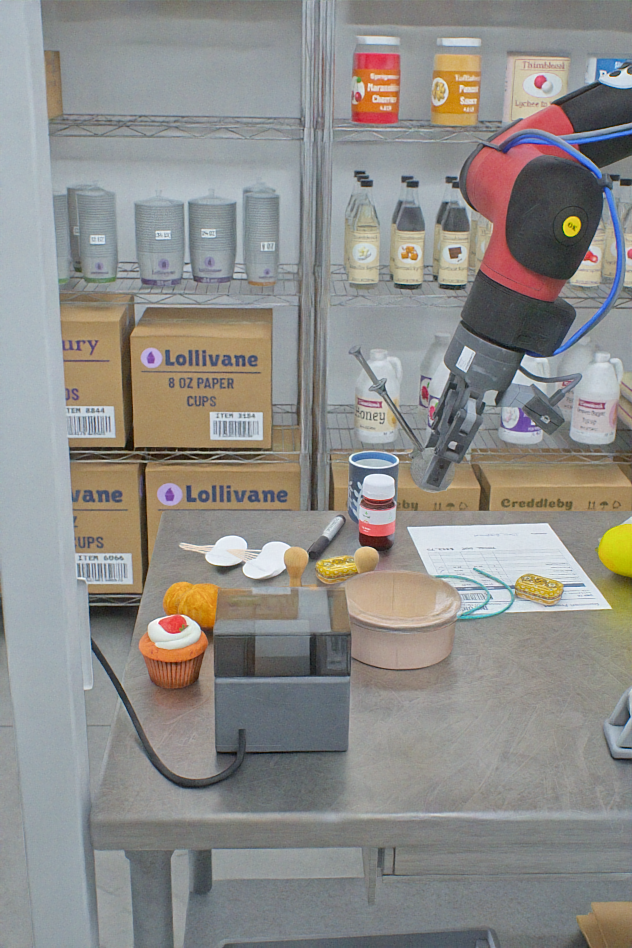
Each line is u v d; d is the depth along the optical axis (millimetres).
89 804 1075
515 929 1841
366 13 3017
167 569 1527
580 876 1196
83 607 1020
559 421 1159
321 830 1044
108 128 3093
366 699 1228
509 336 1106
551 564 1564
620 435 3469
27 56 800
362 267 2828
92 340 2856
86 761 1056
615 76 1183
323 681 1103
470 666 1299
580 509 3112
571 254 1071
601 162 1203
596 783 1093
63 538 935
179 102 3077
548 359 3375
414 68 3070
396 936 1595
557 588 1449
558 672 1290
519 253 1069
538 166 1067
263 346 2877
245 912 1866
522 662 1309
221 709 1109
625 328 3350
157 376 2897
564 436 3463
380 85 2712
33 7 811
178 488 2990
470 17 3030
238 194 3169
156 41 3020
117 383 2899
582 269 2856
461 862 1184
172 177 3146
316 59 3052
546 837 1056
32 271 853
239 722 1115
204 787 1076
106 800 1054
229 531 1653
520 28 3045
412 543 1624
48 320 870
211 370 2895
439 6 3018
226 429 2952
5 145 820
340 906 1883
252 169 3147
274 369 3352
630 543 1491
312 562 1557
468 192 1179
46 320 867
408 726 1180
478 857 1182
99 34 3009
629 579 1524
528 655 1325
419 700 1228
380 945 1598
